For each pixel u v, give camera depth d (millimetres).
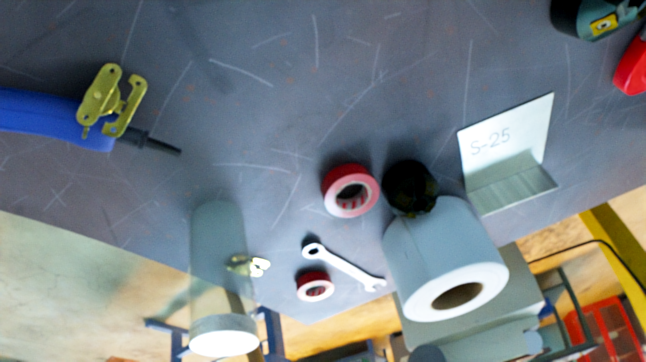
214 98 161
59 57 107
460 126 140
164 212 284
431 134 160
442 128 149
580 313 1083
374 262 370
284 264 385
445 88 112
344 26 91
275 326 1598
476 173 181
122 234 312
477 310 719
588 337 1014
